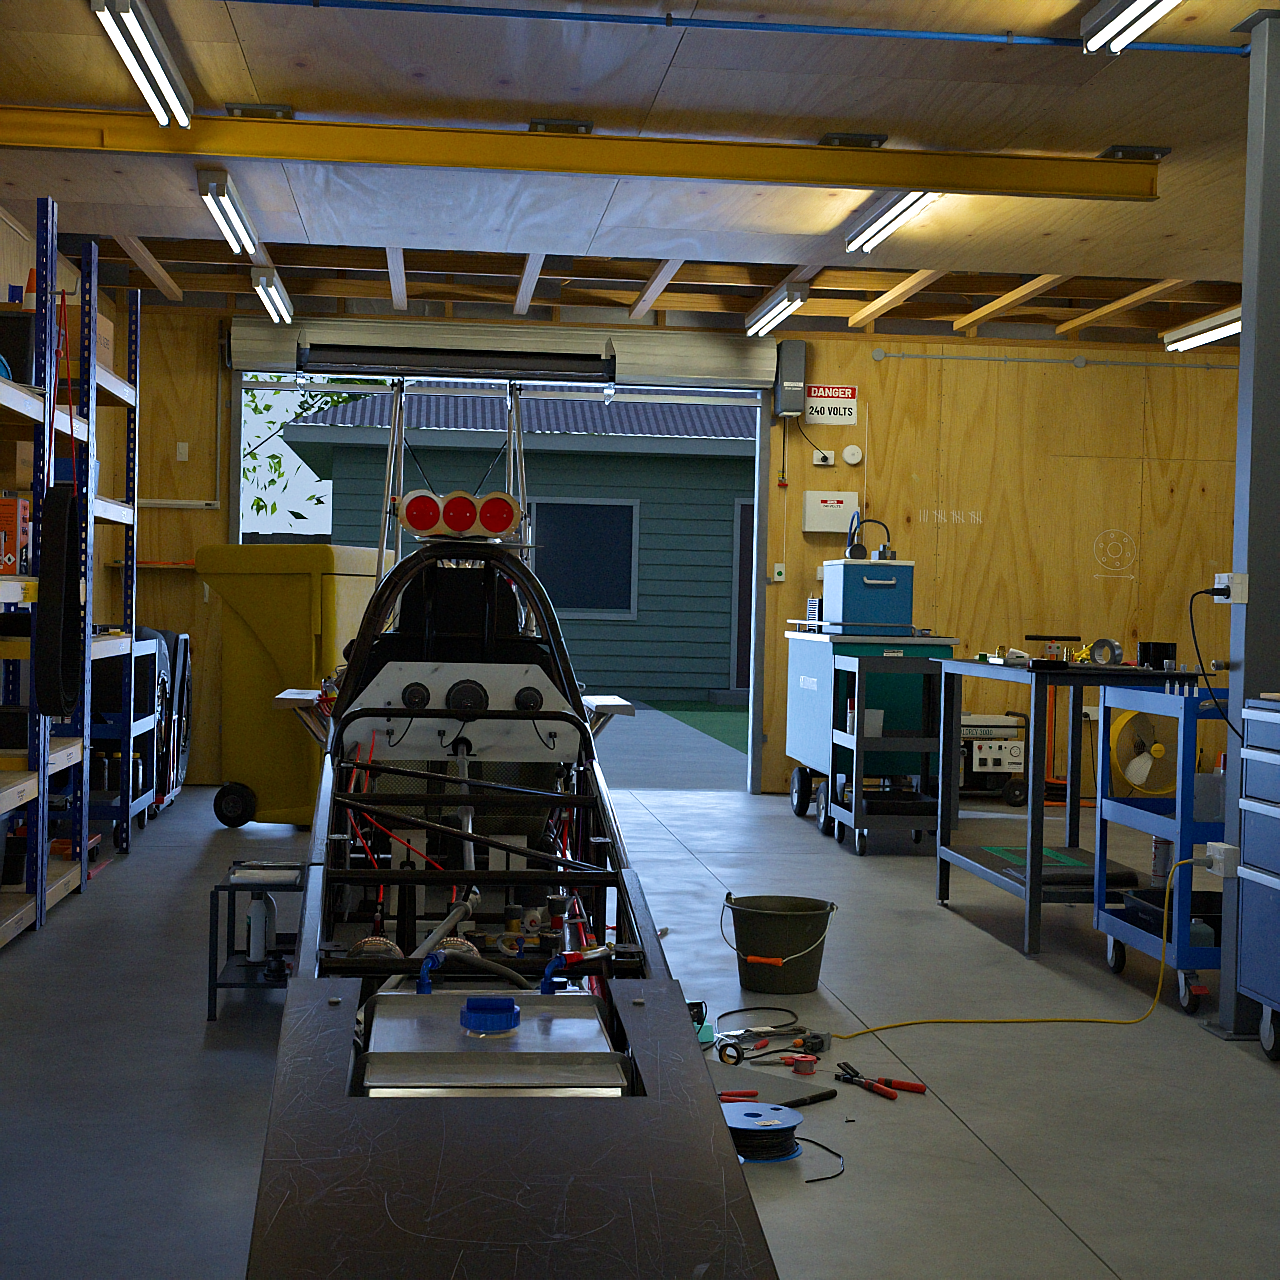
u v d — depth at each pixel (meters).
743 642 21.960
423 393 10.942
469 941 3.764
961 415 11.315
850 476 11.260
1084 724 11.434
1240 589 5.019
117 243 9.343
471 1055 2.060
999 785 10.921
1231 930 5.082
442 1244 1.564
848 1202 3.574
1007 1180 3.738
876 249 8.366
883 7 5.007
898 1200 3.594
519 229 8.106
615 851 3.381
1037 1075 4.588
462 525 6.013
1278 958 4.662
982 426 11.329
